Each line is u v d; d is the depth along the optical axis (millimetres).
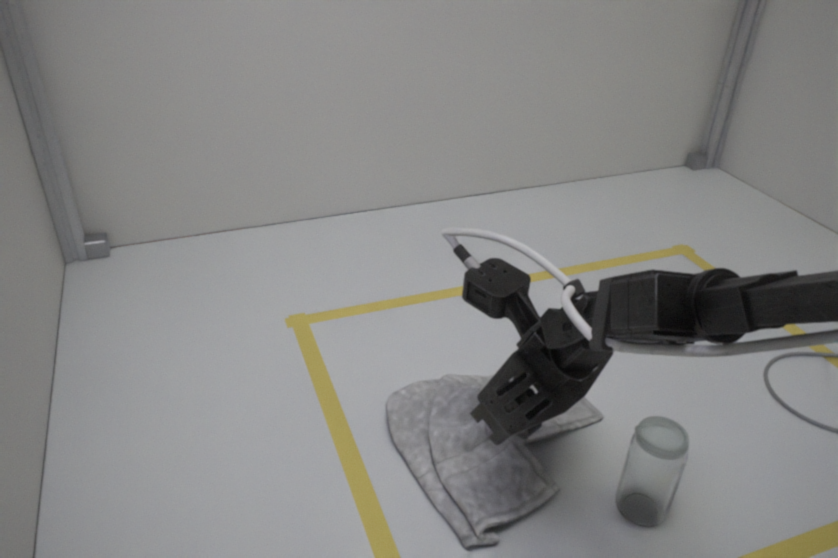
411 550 592
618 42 1142
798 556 599
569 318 517
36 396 680
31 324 712
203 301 900
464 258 599
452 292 936
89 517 611
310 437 701
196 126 963
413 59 1028
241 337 837
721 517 632
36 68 836
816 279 338
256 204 1058
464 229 594
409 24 998
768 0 1167
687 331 405
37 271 785
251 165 1022
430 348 831
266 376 778
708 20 1185
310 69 980
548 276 978
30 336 699
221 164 1005
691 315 403
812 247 1076
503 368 571
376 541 599
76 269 956
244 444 690
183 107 944
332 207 1109
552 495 634
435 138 1111
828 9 1068
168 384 762
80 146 921
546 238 1074
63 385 755
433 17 1005
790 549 605
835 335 355
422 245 1043
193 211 1027
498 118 1135
